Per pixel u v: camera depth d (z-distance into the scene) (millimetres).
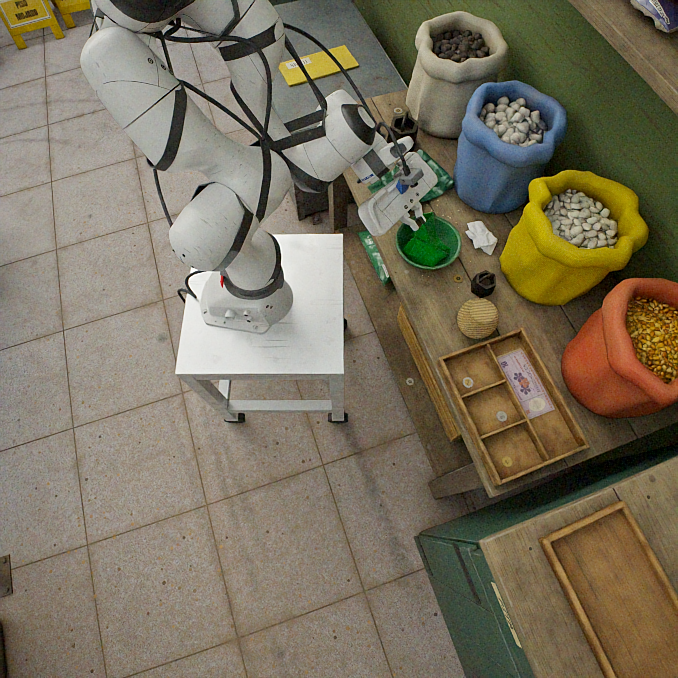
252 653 1232
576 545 556
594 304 970
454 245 996
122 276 1735
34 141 2044
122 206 1875
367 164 869
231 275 866
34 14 2243
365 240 1554
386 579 1306
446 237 1018
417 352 1353
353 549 1340
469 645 946
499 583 557
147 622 1264
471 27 1051
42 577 1312
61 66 2265
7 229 1838
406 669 1212
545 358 921
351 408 1515
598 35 834
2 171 1972
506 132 922
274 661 1224
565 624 527
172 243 693
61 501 1401
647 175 835
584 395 841
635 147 841
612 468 996
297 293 1060
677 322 746
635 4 550
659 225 845
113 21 561
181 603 1284
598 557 549
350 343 1610
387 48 1787
